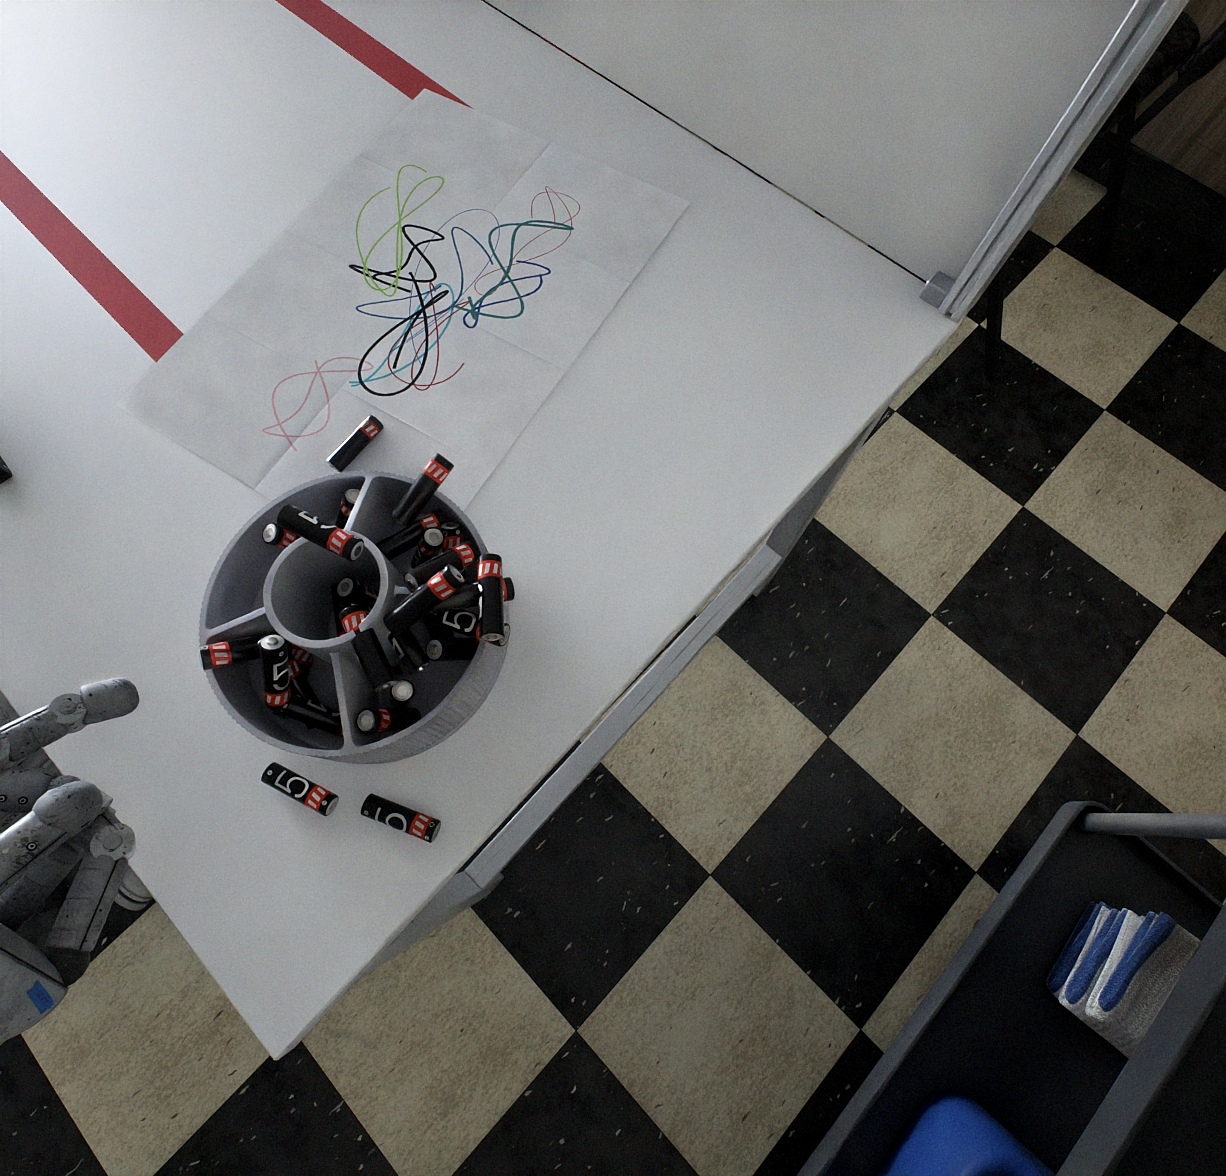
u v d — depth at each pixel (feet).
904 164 1.632
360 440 1.625
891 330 1.768
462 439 1.669
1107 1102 1.835
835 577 4.019
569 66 2.128
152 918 3.439
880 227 1.801
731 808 3.588
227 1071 3.212
